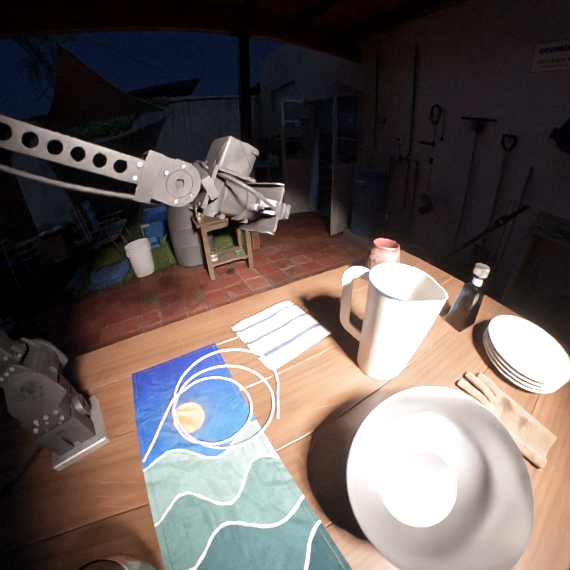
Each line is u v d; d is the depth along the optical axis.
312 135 3.445
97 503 0.220
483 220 1.780
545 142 1.061
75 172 3.211
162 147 3.954
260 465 0.308
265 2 1.284
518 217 1.466
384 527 0.206
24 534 0.158
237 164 0.308
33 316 1.773
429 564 0.152
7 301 1.435
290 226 3.524
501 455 0.223
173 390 0.420
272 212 0.381
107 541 0.183
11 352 0.194
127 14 0.972
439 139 1.731
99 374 0.434
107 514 0.211
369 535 0.174
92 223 2.870
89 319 1.755
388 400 0.308
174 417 0.365
